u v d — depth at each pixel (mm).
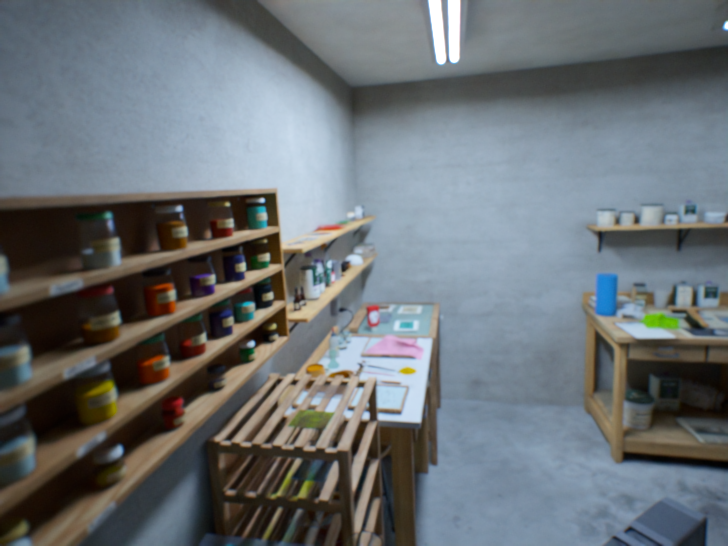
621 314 3150
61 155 956
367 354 2597
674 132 3253
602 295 3200
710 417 3190
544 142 3427
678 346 2783
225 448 1447
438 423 3568
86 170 1018
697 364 3498
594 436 3311
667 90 3217
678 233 3358
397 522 2025
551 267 3578
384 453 2187
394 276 3846
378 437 1873
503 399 3849
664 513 1887
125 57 1145
